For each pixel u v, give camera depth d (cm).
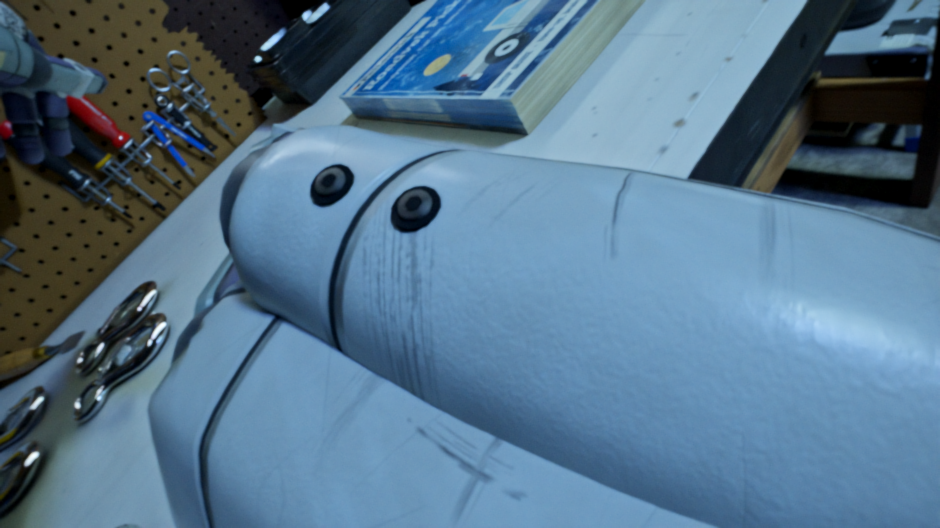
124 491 30.2
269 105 80.7
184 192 70.5
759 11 26.7
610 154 25.7
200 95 67.6
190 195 70.6
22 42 23.2
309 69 61.8
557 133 29.6
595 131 27.7
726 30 27.2
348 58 65.7
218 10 76.2
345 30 63.3
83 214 63.4
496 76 32.3
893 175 108.6
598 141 26.9
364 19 64.7
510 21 37.5
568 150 27.9
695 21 29.4
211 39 76.8
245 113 72.7
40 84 24.7
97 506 30.8
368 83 47.1
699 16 29.5
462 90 33.8
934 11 94.8
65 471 36.5
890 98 92.4
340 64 65.2
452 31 43.6
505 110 30.6
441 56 40.8
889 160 111.3
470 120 34.8
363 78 49.1
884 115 95.7
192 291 45.6
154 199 66.9
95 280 66.3
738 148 24.6
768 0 26.8
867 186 110.4
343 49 64.6
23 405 48.4
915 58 92.3
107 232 65.7
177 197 70.1
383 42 66.5
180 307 44.7
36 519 34.2
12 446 46.2
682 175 22.1
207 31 76.1
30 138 29.3
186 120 66.3
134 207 67.0
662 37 30.2
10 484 37.5
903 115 93.2
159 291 50.9
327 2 67.5
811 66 27.3
